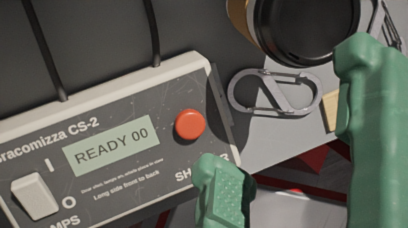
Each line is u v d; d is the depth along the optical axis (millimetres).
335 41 249
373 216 112
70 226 307
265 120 375
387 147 123
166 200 373
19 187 278
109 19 315
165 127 303
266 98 368
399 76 140
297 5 237
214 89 305
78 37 313
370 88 143
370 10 369
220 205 196
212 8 332
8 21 298
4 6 294
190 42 336
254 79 360
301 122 385
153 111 297
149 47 329
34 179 280
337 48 158
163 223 529
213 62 344
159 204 373
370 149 128
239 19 282
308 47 245
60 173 294
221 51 345
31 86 315
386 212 110
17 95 314
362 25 371
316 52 247
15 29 300
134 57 328
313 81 370
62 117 283
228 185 209
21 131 279
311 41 245
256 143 380
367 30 374
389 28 379
